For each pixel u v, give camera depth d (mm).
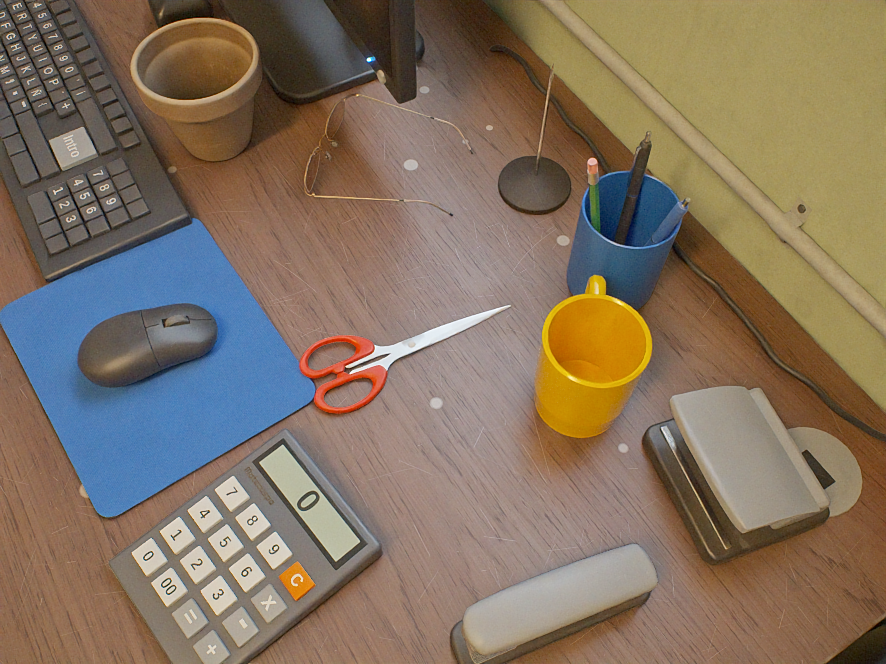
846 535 641
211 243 767
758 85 670
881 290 657
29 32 884
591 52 843
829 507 650
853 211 645
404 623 602
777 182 701
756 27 644
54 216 763
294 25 906
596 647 596
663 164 825
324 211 793
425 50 908
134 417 677
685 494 639
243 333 718
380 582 617
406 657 591
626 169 826
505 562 626
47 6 910
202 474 657
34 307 728
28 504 642
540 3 882
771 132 681
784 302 763
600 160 825
